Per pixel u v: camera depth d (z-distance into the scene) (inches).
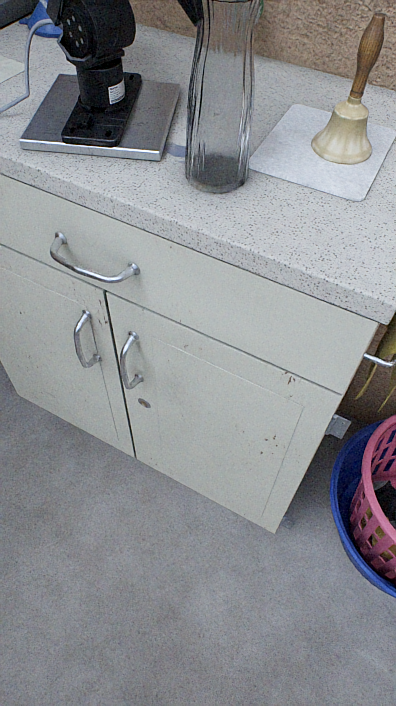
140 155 25.48
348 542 42.01
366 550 48.35
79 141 25.24
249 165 25.43
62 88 28.84
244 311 25.35
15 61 31.88
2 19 35.70
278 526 46.62
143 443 46.24
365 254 21.89
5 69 31.20
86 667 42.36
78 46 23.55
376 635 44.33
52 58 32.33
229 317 26.32
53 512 50.13
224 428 35.74
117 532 49.11
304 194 24.36
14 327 41.42
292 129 27.56
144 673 42.21
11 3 35.82
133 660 42.75
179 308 27.96
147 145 25.54
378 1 28.17
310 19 30.50
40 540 48.48
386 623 44.92
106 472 52.79
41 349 41.96
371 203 24.07
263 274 22.63
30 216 28.70
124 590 46.01
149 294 28.43
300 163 25.63
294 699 41.39
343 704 41.27
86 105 26.49
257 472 38.34
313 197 24.24
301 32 31.26
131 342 32.31
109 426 47.30
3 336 44.11
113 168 25.26
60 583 46.23
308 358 25.53
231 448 37.55
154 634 43.95
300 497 51.68
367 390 52.93
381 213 23.63
